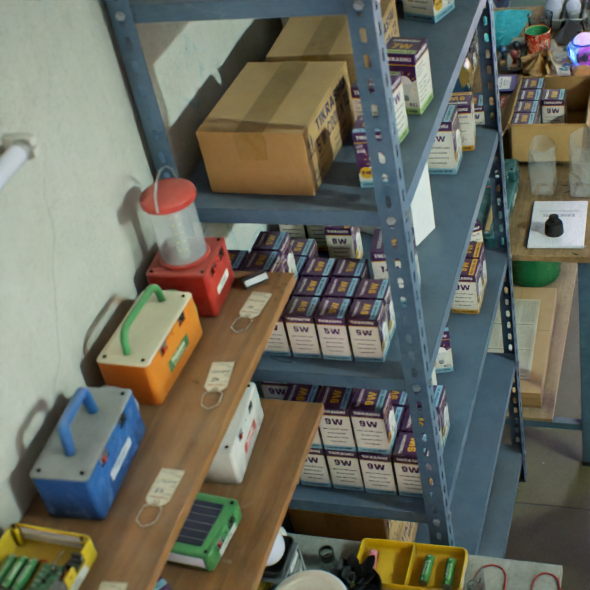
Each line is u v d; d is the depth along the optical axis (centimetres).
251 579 170.8
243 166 178.8
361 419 209.0
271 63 192.6
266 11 155.0
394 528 236.2
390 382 194.8
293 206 177.0
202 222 183.4
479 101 324.2
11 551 142.6
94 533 143.5
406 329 185.3
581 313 291.4
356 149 173.4
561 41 367.7
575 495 318.8
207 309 174.7
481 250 260.0
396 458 213.1
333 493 223.3
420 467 206.3
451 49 211.3
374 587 202.1
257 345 168.2
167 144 174.6
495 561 213.0
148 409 160.9
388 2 204.6
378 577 206.0
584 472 325.0
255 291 179.2
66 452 143.5
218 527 175.2
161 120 171.9
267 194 181.2
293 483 185.7
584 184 301.7
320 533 236.8
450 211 231.8
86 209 160.7
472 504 261.1
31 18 145.3
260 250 197.1
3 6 139.3
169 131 185.3
